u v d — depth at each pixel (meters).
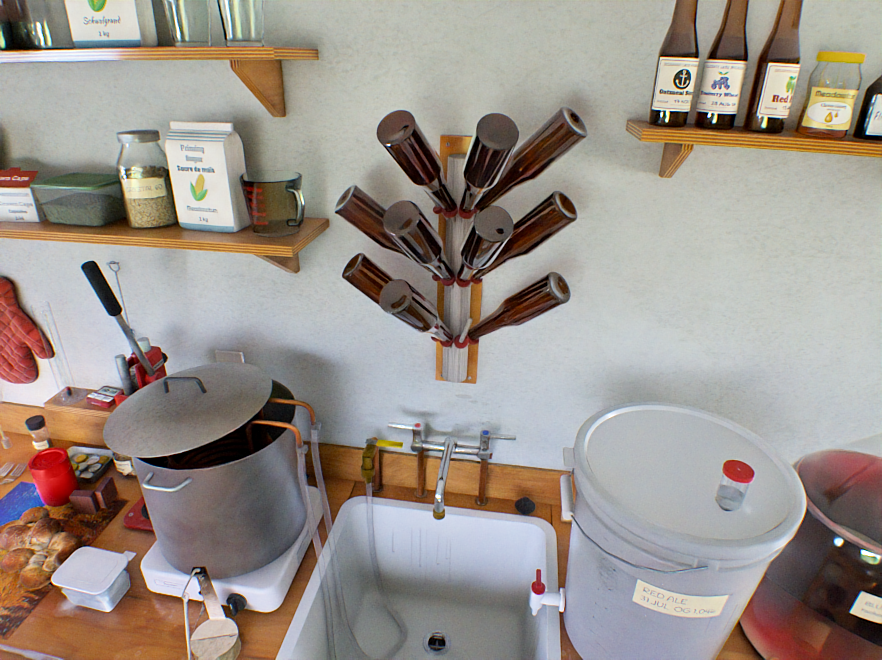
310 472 1.392
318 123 1.019
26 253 1.245
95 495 1.237
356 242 1.112
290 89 0.999
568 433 1.238
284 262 1.075
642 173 0.973
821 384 1.096
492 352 1.176
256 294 1.200
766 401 1.131
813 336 1.055
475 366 1.176
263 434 1.054
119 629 0.992
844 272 0.992
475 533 1.290
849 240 0.966
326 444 1.351
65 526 1.208
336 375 1.263
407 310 1.162
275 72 0.960
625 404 0.995
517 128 0.971
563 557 1.177
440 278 1.037
